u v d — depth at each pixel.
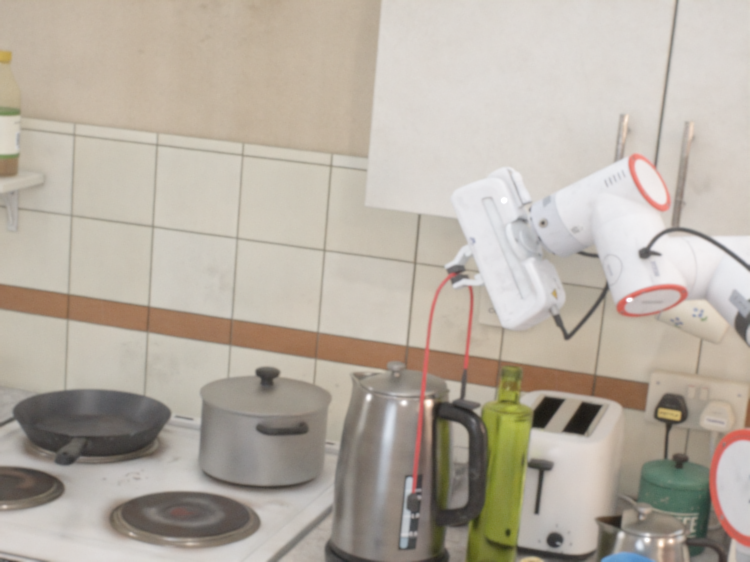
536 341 2.523
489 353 2.553
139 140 2.668
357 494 2.106
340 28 2.521
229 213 2.645
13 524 2.230
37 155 2.737
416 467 1.973
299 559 2.189
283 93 2.576
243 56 2.584
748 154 2.066
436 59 2.172
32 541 2.189
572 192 1.828
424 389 1.947
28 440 2.573
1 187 2.616
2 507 2.290
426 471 2.094
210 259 2.675
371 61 2.517
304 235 2.610
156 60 2.635
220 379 2.536
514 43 2.132
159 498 2.346
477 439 2.067
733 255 1.509
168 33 2.617
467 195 1.925
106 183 2.706
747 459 1.447
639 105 2.097
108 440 2.480
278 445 2.411
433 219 2.533
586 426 2.412
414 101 2.195
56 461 2.279
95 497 2.364
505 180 1.913
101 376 2.794
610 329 2.480
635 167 1.795
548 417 2.426
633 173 1.781
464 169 2.194
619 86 2.100
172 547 2.199
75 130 2.703
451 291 2.550
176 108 2.643
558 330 2.507
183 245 2.686
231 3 2.570
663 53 2.072
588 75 2.110
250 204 2.629
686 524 2.117
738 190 2.081
